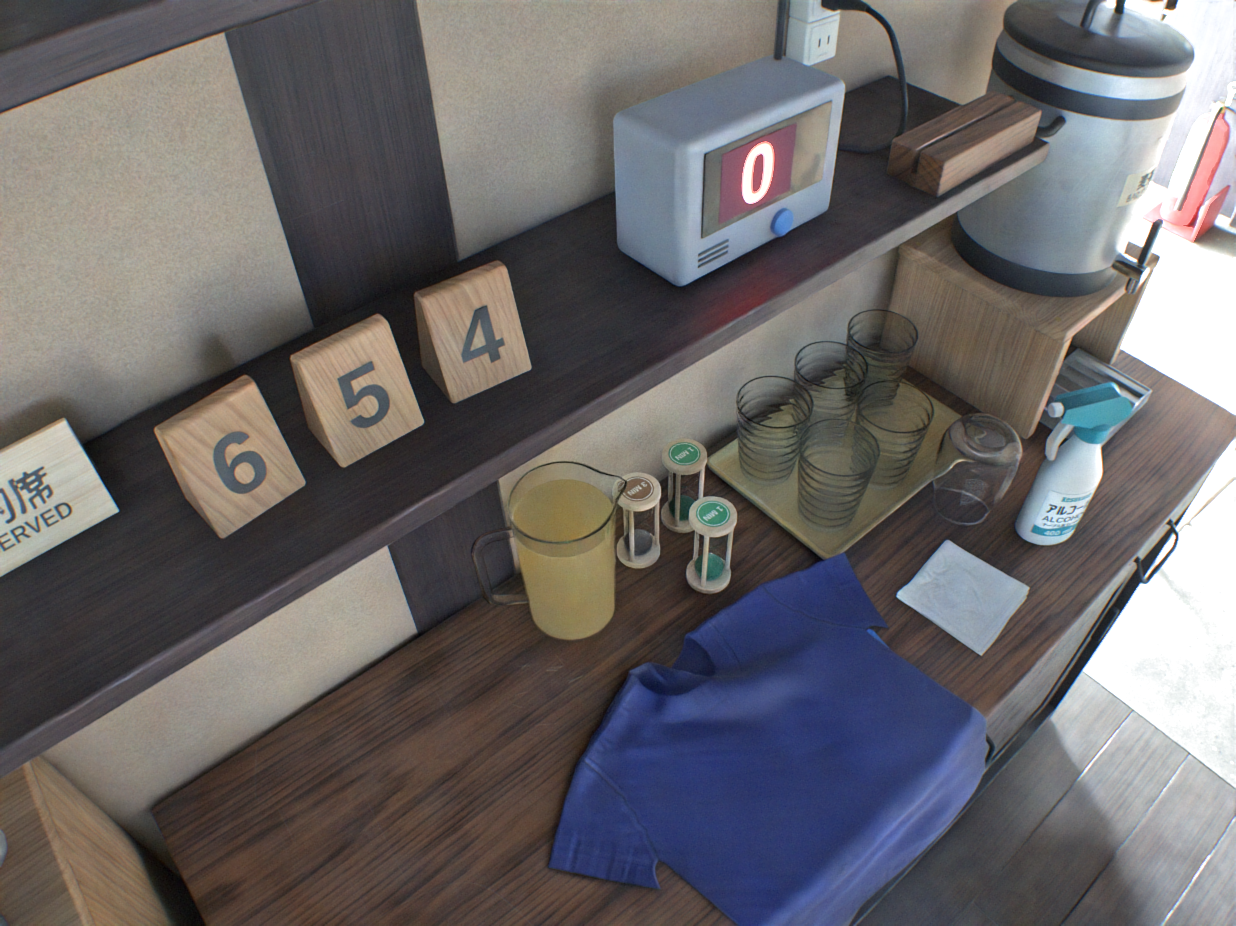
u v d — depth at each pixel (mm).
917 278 1115
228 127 522
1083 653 1536
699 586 955
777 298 653
